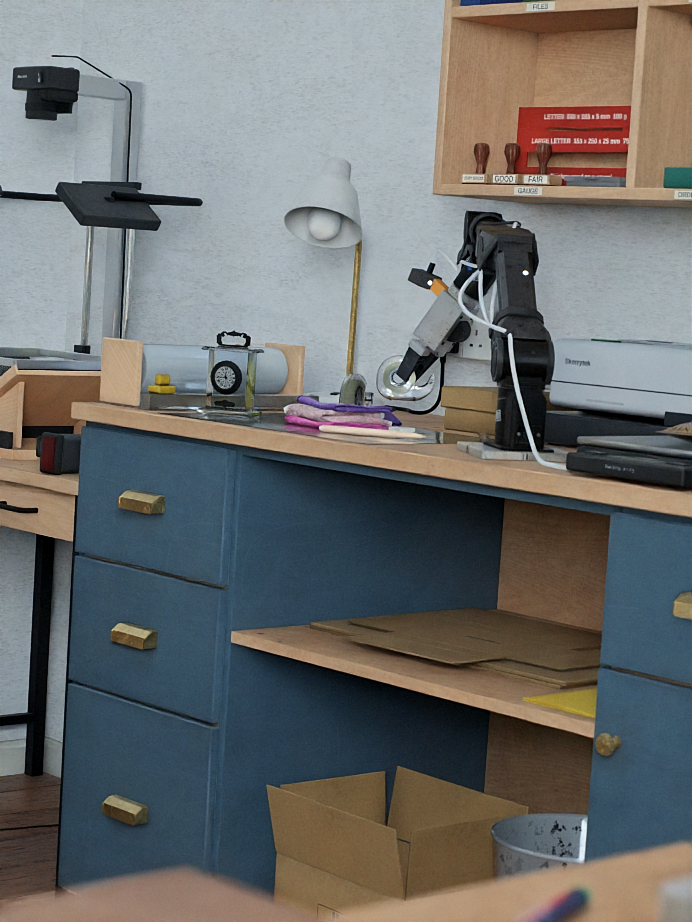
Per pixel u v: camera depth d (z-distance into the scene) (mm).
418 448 3159
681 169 3264
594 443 2933
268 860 3526
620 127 3543
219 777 3447
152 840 3548
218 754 3449
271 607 3473
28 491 3913
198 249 4458
